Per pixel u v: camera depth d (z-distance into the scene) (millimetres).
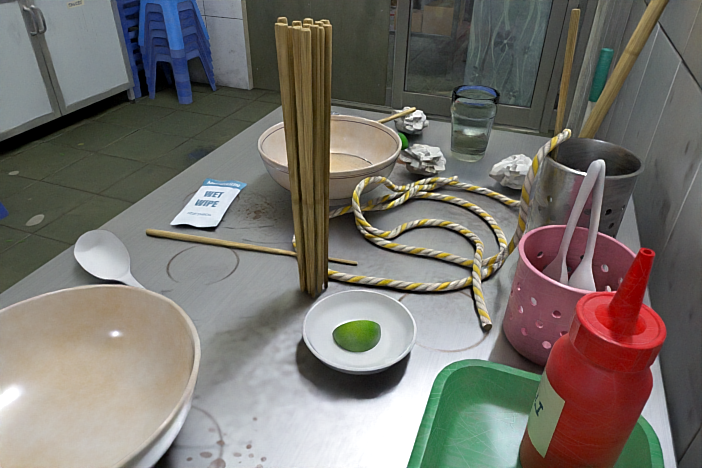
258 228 582
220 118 2672
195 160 2244
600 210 413
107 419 348
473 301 482
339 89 2908
